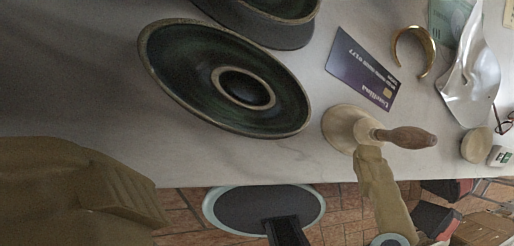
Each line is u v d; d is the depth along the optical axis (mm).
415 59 231
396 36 193
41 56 99
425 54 236
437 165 378
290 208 826
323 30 164
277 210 795
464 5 235
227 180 175
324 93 189
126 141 129
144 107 127
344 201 1201
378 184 99
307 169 217
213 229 823
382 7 182
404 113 262
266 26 139
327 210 1153
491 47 303
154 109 129
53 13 95
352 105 209
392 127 262
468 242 1783
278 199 774
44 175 51
